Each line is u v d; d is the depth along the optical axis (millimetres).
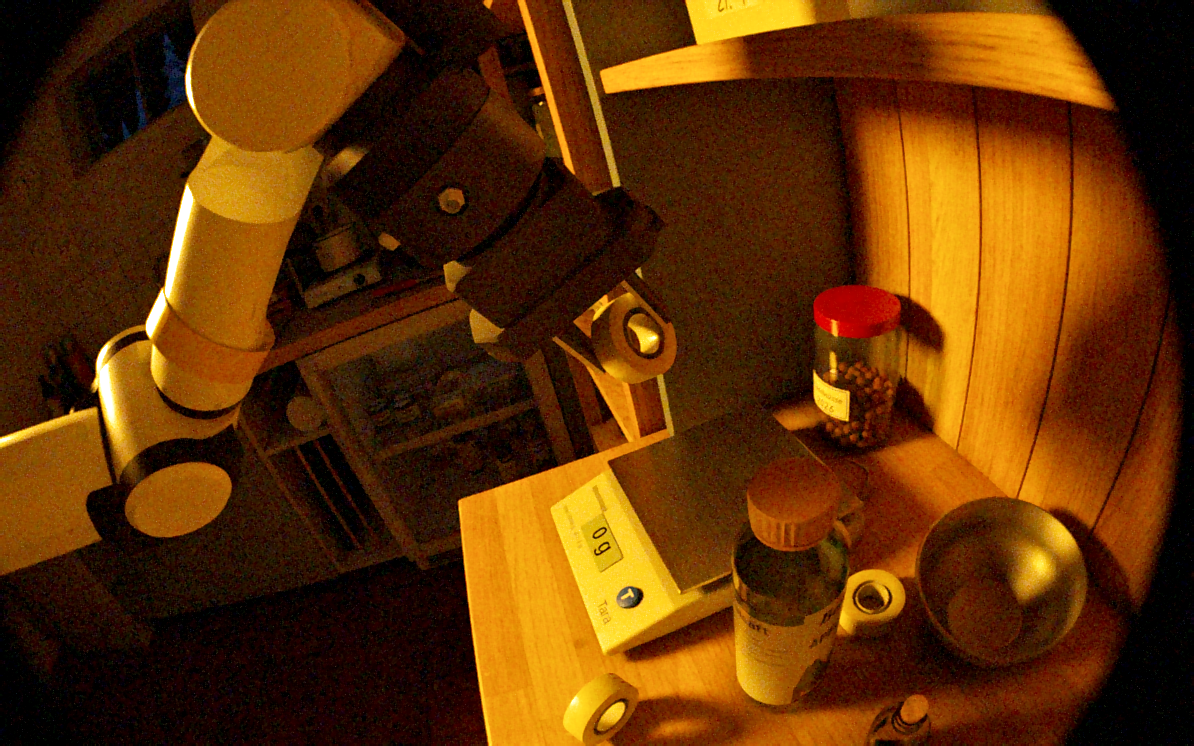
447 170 209
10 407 1195
